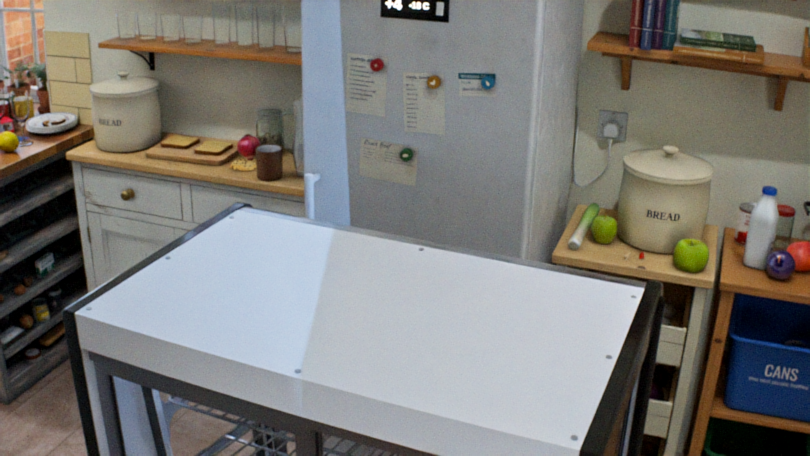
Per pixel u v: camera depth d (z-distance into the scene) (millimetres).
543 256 2465
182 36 3065
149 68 3163
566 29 2292
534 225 2258
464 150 2140
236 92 3069
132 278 1679
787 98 2429
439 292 1658
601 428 1262
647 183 2361
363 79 2166
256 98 3049
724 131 2531
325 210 2339
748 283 2254
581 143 2702
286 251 1811
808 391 2318
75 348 1574
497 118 2082
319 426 1419
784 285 2245
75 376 1604
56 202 3343
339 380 1376
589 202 2760
